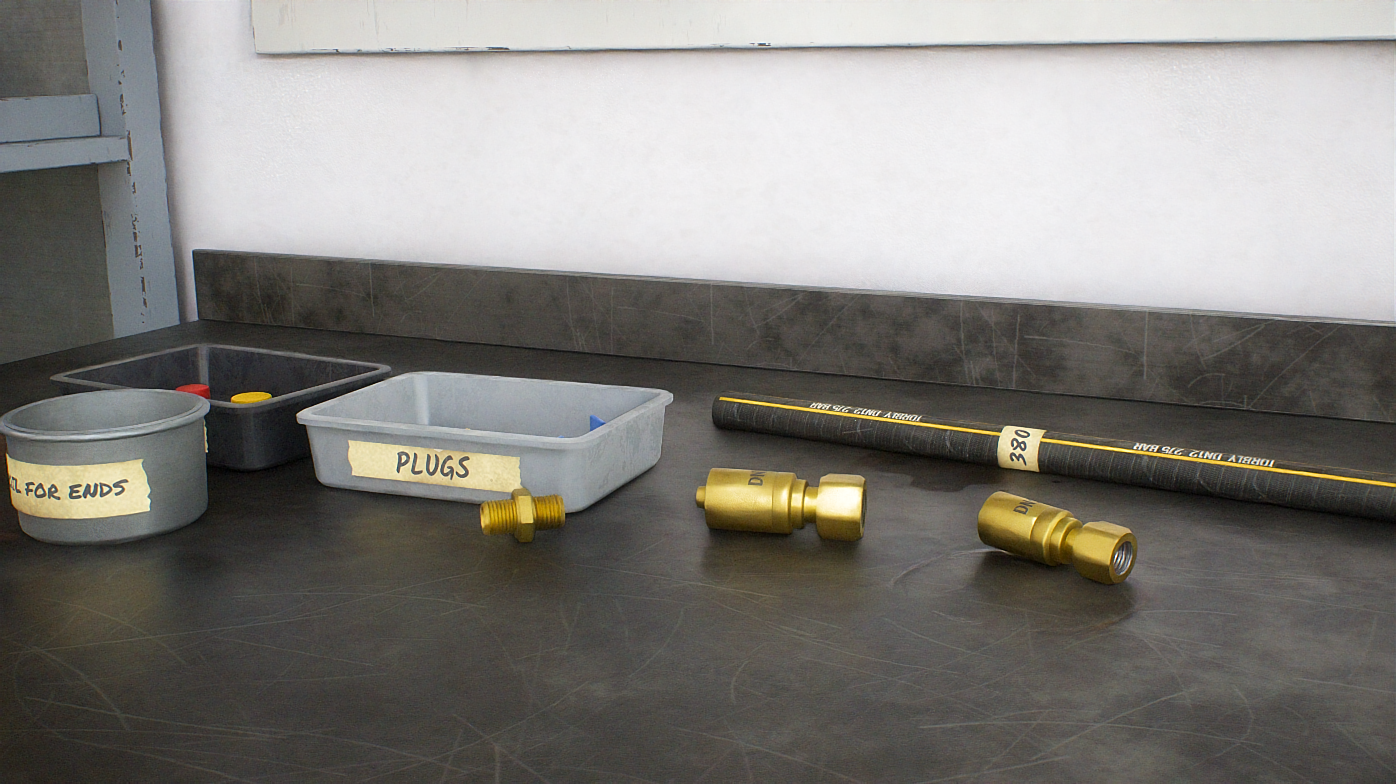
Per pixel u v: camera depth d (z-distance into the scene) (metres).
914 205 1.015
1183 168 0.934
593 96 1.106
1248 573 0.647
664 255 1.107
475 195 1.169
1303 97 0.896
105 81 1.233
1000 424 0.904
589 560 0.675
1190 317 0.930
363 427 0.763
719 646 0.577
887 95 1.008
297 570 0.668
